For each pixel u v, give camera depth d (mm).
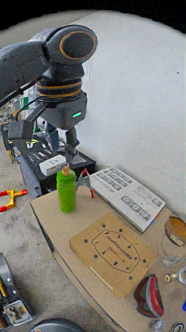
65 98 115
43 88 96
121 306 295
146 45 160
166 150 507
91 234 401
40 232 1403
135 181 712
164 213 589
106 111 668
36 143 1145
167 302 290
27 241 1297
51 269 1128
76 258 402
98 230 414
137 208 563
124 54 292
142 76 350
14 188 1864
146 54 219
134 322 251
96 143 896
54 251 1088
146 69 301
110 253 361
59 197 468
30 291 926
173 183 553
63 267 996
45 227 471
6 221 1427
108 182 672
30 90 1346
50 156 826
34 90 1144
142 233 493
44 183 746
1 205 1591
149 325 230
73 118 149
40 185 735
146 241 470
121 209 548
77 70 80
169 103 356
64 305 890
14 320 505
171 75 239
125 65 355
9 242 1243
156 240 475
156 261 409
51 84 92
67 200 467
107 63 409
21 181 2000
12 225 1404
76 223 501
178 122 379
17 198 1722
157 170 603
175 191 560
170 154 499
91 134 890
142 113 499
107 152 851
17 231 1361
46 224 481
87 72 552
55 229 471
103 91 585
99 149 902
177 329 194
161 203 607
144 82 369
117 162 820
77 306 898
